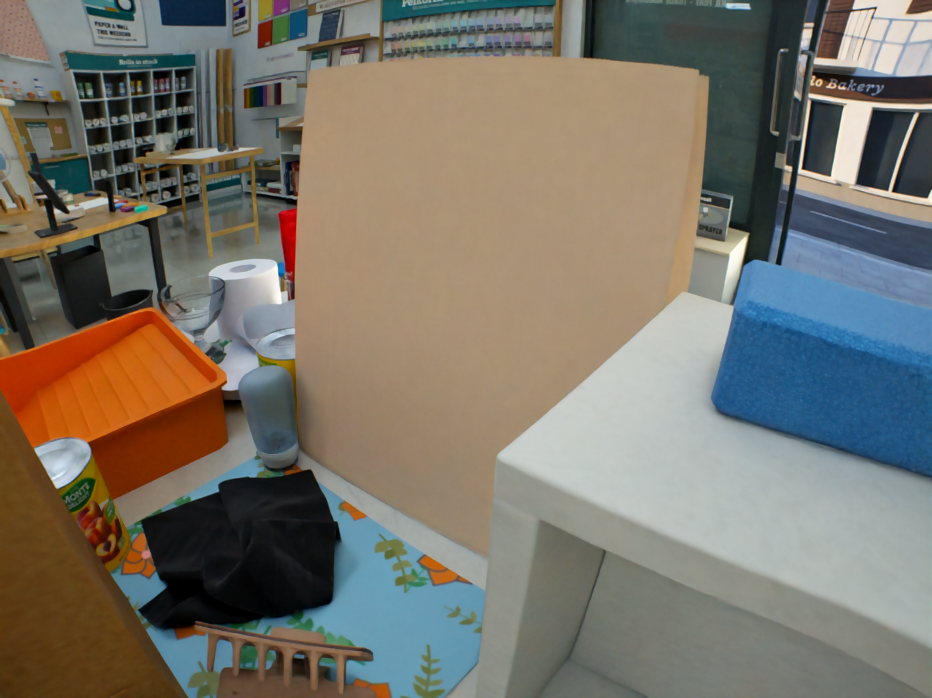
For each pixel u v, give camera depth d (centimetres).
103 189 527.2
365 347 42.3
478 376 36.6
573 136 29.0
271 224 466.3
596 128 28.1
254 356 67.9
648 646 27.4
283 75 537.5
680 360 22.1
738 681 23.9
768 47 261.7
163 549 38.1
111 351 60.9
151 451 45.1
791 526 12.8
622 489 14.6
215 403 49.8
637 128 26.8
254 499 44.3
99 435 39.5
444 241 35.8
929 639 9.3
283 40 516.5
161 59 484.3
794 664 21.3
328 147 40.1
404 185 36.6
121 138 523.1
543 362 33.5
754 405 17.1
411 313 38.8
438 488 42.0
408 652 32.7
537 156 30.6
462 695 29.9
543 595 19.9
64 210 157.3
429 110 34.1
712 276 272.2
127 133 504.6
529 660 22.8
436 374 38.7
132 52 493.7
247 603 32.8
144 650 20.0
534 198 31.4
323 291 44.0
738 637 23.1
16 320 153.5
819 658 20.3
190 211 542.2
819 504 13.5
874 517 12.8
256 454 48.6
